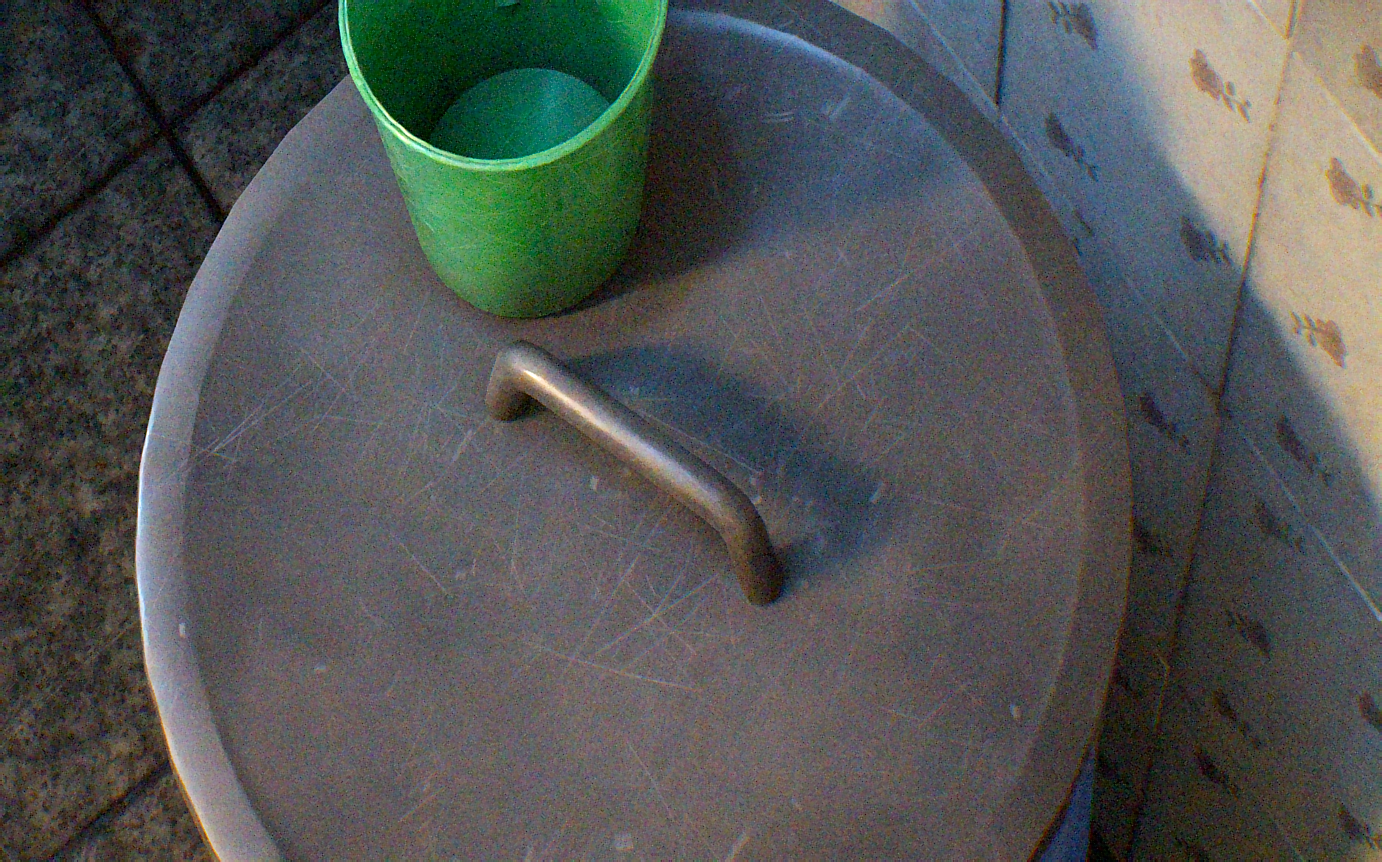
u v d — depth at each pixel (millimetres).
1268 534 1294
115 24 2016
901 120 1214
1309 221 1139
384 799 1121
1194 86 1180
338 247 1229
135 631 1818
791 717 1110
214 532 1181
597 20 1208
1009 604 1115
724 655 1125
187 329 1220
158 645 1160
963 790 1086
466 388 1191
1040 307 1166
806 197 1206
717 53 1242
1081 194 1322
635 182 1168
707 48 1244
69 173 1969
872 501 1143
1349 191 1100
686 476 1112
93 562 1843
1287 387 1217
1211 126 1181
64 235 1949
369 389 1198
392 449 1185
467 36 1227
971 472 1142
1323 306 1158
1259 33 1113
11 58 2016
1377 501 1185
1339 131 1088
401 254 1223
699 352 1182
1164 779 1535
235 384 1209
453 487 1173
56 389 1900
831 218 1200
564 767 1115
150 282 1924
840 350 1173
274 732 1140
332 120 1253
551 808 1109
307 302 1220
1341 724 1306
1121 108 1249
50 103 1995
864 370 1168
